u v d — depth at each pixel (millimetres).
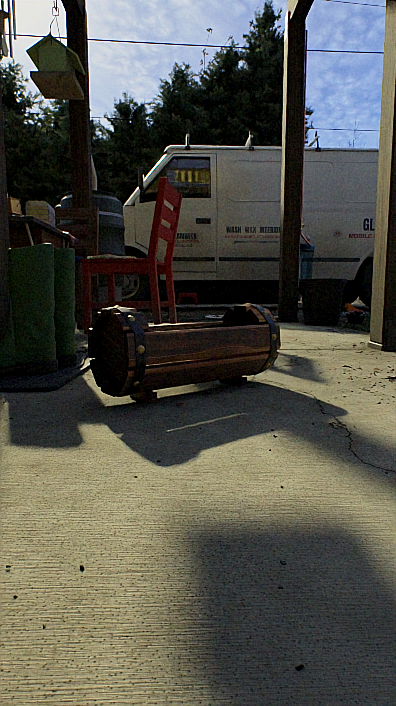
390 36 1840
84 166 3626
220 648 318
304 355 1791
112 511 517
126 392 965
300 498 549
